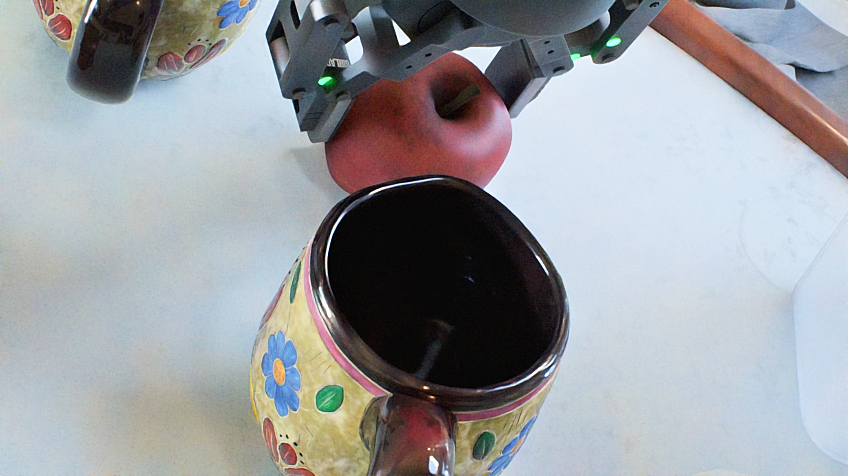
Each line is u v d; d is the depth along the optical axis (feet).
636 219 2.568
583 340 2.399
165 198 2.316
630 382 2.381
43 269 2.188
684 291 2.513
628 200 2.586
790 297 2.574
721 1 4.272
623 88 2.728
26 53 2.388
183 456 2.094
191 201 2.327
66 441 2.055
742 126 2.764
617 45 2.278
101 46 2.076
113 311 2.185
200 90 2.448
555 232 2.501
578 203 2.550
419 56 2.110
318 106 2.241
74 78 2.123
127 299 2.202
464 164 2.283
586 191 2.569
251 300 2.262
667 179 2.638
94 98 2.151
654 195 2.609
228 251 2.297
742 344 2.488
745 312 2.527
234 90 2.468
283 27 2.099
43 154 2.295
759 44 4.253
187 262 2.266
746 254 2.598
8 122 2.307
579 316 2.422
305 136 2.459
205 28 2.261
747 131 2.761
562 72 2.295
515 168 2.551
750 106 2.799
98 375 2.123
